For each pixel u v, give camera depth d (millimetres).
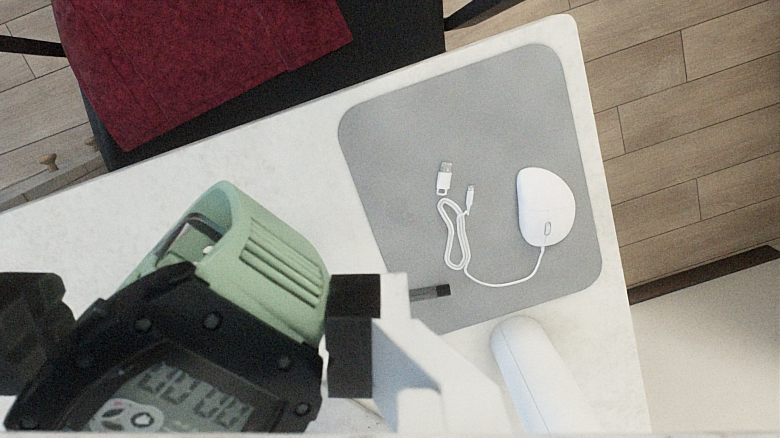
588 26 1126
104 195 450
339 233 475
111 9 615
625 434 51
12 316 85
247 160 446
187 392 82
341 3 629
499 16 1110
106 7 613
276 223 104
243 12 625
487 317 512
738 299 1208
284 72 653
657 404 1019
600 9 1114
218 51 637
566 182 466
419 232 476
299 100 666
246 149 443
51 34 1078
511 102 438
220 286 82
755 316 1142
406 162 452
